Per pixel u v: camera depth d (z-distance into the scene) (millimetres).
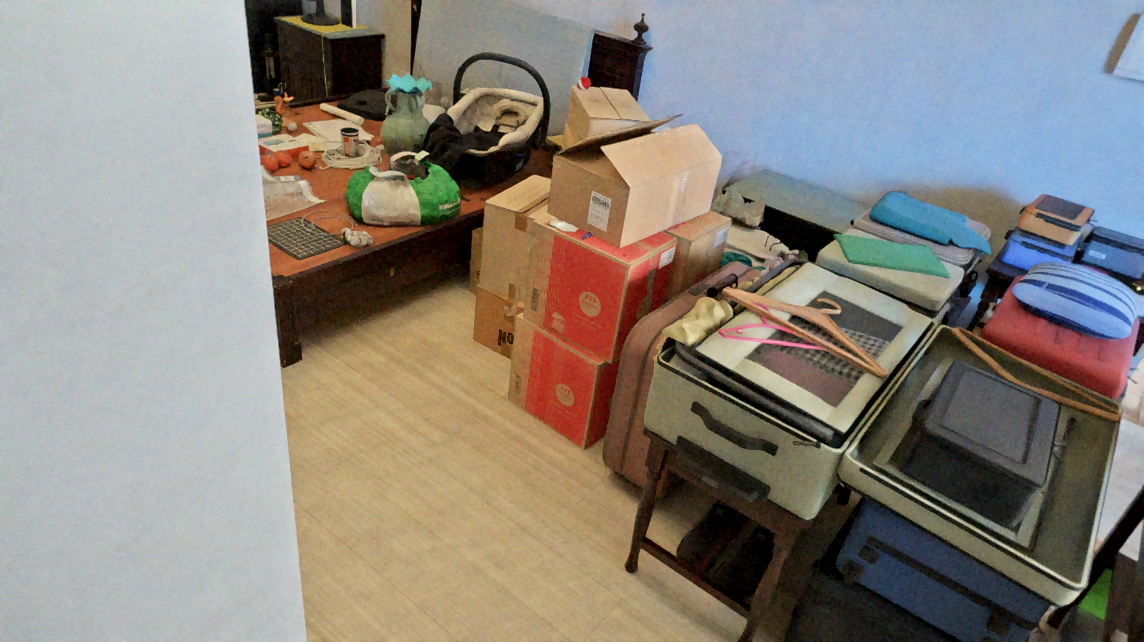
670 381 1711
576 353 2380
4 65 217
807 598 1858
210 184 282
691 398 1693
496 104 3839
